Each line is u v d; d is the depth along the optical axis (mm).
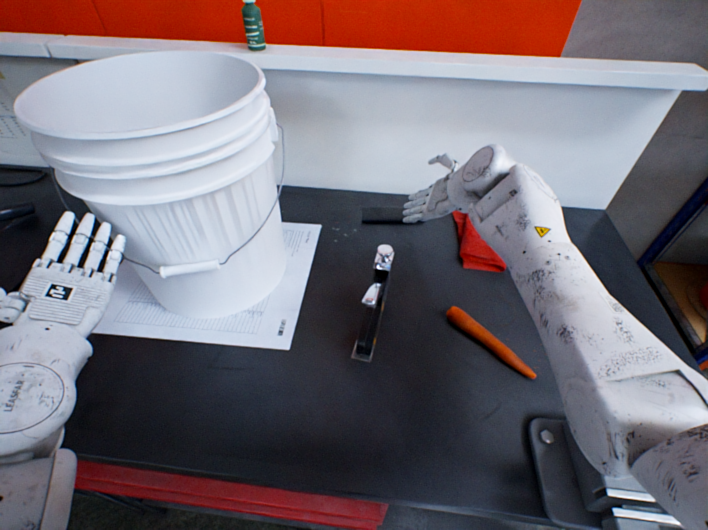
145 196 434
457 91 723
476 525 1008
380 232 812
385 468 476
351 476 469
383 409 530
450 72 648
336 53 671
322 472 471
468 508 445
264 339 611
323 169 893
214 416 521
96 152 388
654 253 1757
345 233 809
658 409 280
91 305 390
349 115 785
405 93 738
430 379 564
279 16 877
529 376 560
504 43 863
